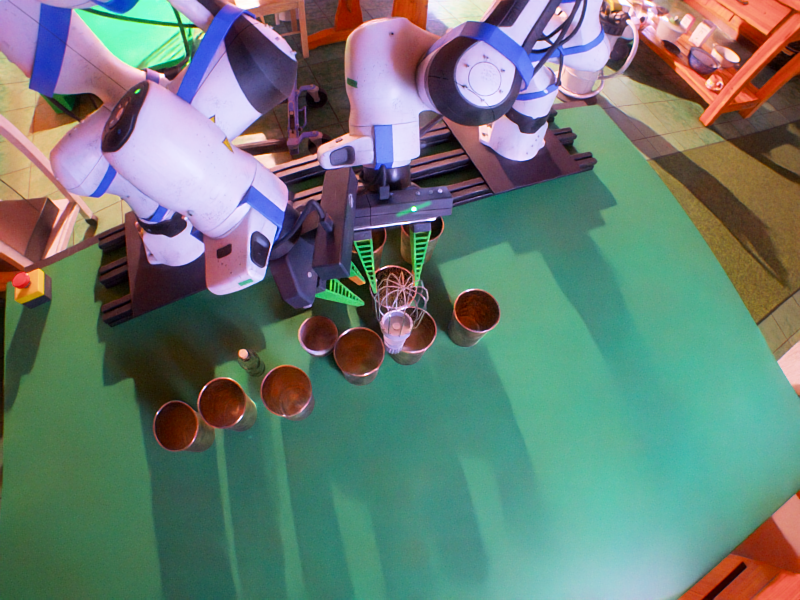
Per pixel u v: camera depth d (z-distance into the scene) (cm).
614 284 95.8
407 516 71.1
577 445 79.1
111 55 46.6
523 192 104.4
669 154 235.4
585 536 71.4
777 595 68.5
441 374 82.8
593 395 83.8
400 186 51.6
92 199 180.1
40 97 210.6
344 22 233.4
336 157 47.5
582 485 75.8
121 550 61.1
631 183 111.4
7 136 115.9
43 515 61.4
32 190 179.5
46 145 193.7
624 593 66.6
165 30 225.7
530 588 66.7
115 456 68.3
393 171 50.2
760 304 194.0
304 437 75.2
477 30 35.8
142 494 66.3
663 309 94.6
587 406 82.7
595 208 105.2
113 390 73.7
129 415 72.2
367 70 42.7
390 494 72.5
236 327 82.5
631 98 257.2
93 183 50.8
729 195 228.5
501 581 67.1
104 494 64.9
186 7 29.4
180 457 70.5
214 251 36.4
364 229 55.8
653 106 257.9
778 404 86.8
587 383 84.8
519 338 87.6
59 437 67.7
